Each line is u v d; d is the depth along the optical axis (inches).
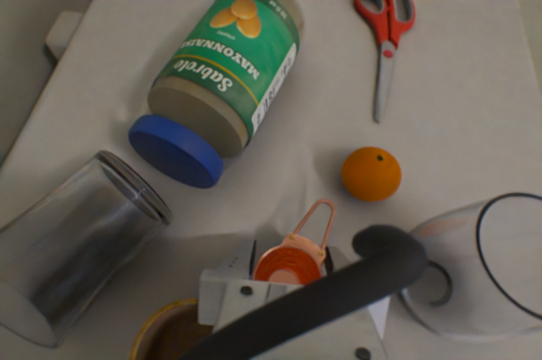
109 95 13.74
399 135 13.95
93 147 12.72
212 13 11.37
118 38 15.03
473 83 15.46
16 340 9.96
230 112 10.14
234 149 11.48
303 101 14.31
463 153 13.82
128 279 10.87
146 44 15.00
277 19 11.53
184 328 10.22
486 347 10.80
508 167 13.69
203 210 12.01
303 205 12.36
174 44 15.12
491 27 17.13
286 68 12.35
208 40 10.53
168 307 8.60
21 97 16.99
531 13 23.00
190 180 11.35
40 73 18.02
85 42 14.80
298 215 12.19
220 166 10.46
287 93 14.43
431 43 16.34
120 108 13.52
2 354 9.79
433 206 12.72
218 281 7.72
